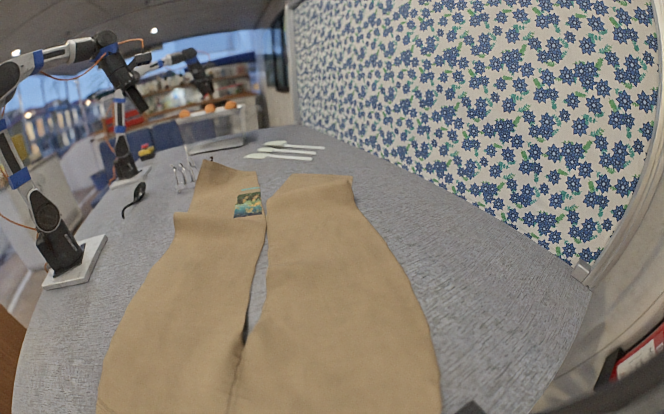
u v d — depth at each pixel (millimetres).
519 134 303
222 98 2712
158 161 882
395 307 248
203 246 362
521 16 195
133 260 322
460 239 350
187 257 332
